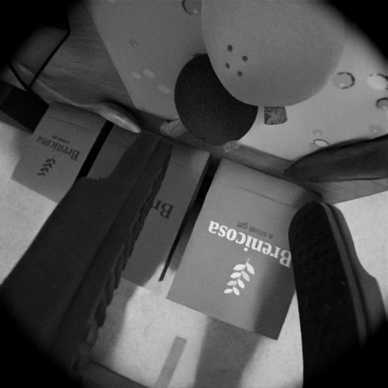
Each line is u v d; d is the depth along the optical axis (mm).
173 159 337
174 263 453
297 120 186
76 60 222
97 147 370
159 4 124
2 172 508
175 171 333
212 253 304
